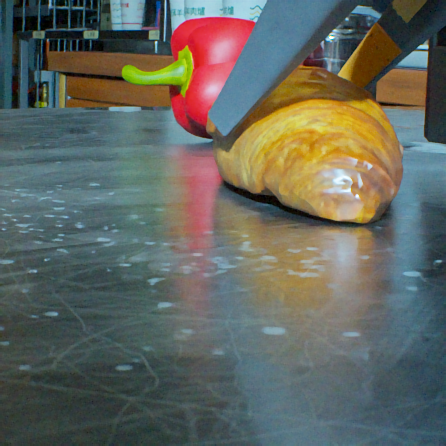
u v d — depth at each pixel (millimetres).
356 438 144
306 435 145
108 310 210
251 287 235
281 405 157
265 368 176
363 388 166
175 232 300
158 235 295
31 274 240
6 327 194
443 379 172
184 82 568
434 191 410
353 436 145
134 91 1828
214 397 160
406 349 189
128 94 1850
